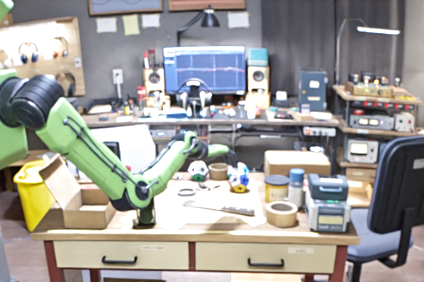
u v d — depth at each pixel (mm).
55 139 1129
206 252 1664
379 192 1994
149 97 3739
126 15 3712
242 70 3541
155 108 3726
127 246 1706
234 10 3544
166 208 1818
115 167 1214
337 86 3536
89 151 1173
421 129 3448
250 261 1630
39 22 3720
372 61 3486
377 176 1960
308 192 1633
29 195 3643
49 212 1879
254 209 1708
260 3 3476
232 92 3634
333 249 1573
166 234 1644
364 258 2245
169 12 3644
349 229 1577
